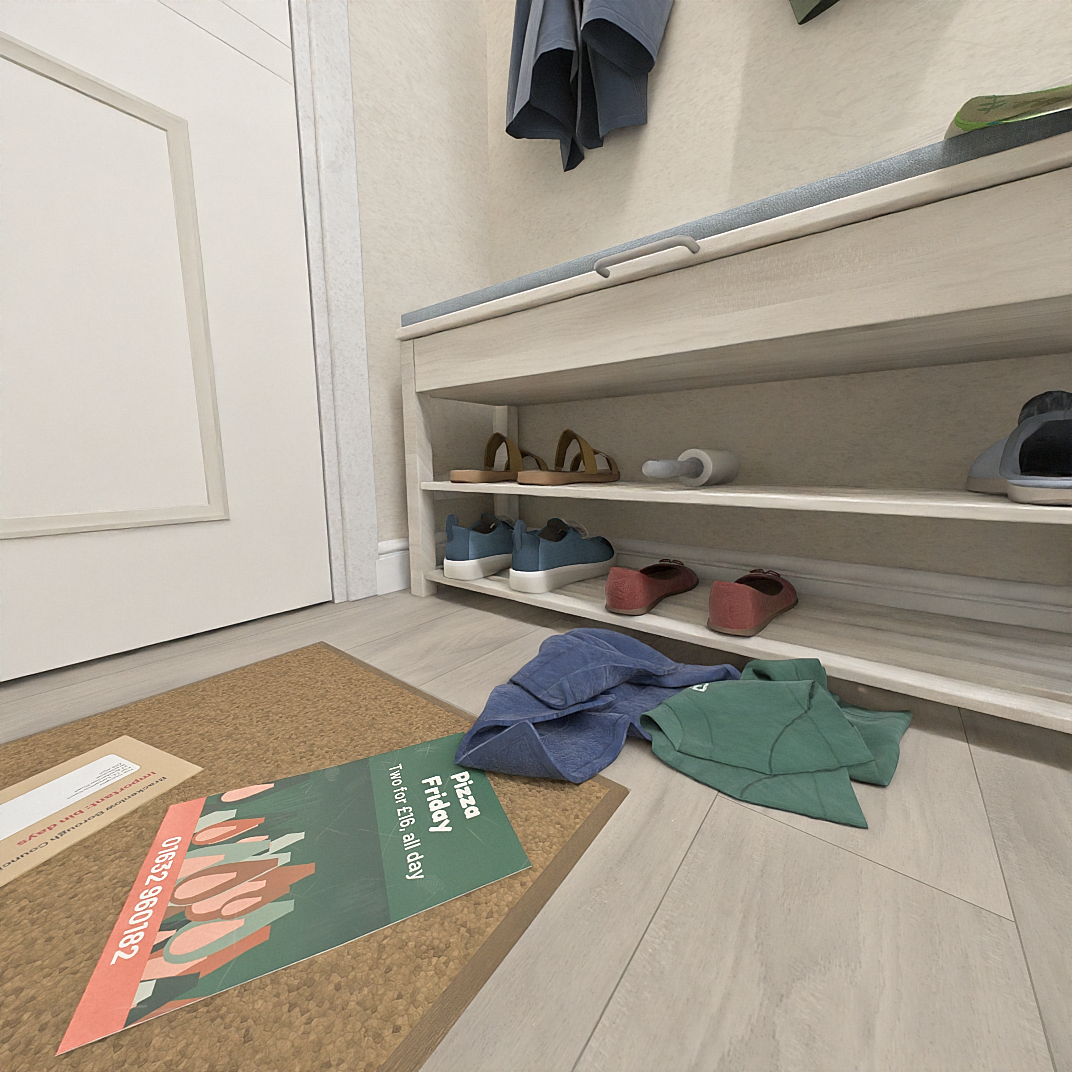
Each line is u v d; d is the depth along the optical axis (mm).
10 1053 186
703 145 707
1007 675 417
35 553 499
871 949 226
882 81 573
